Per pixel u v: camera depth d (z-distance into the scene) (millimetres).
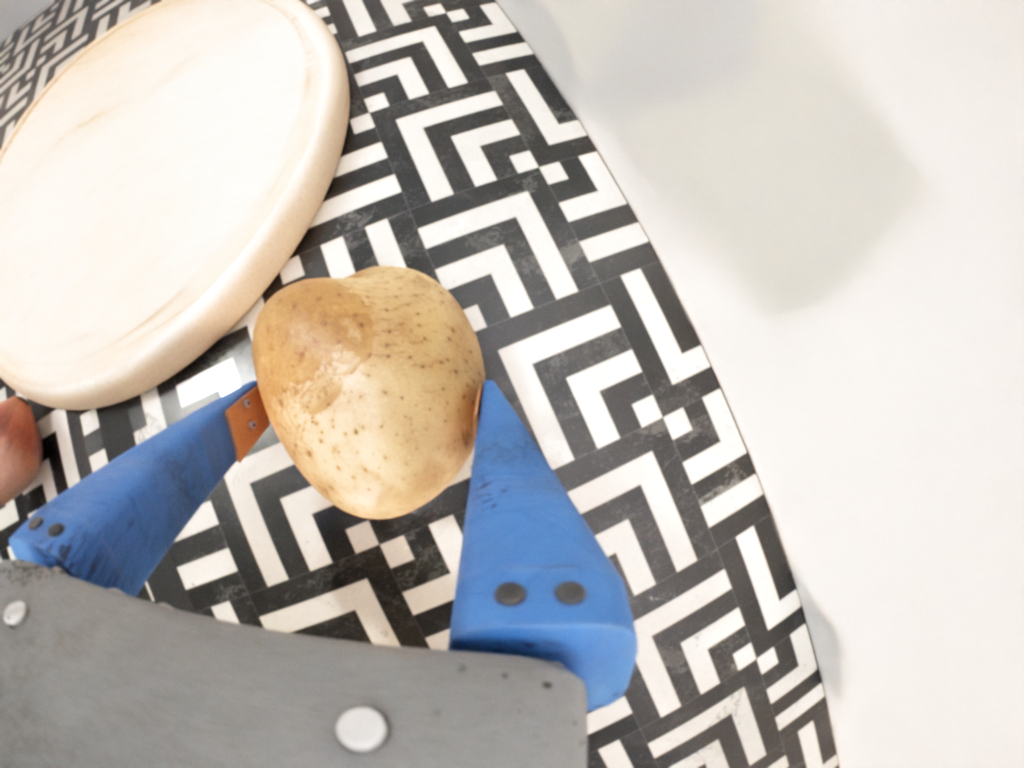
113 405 176
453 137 214
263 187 175
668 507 195
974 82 53
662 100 158
